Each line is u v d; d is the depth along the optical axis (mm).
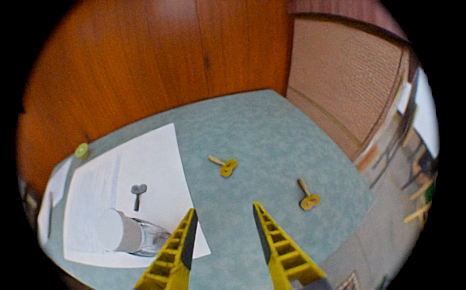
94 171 217
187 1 160
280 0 185
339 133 256
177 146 253
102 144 290
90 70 172
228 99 373
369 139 166
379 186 747
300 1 139
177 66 288
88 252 83
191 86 345
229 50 296
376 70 96
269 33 274
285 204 161
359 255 403
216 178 200
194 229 88
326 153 213
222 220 155
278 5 199
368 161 443
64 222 100
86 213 139
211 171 210
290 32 276
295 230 134
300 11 164
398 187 592
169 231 144
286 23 250
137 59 229
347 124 223
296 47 281
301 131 260
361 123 181
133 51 208
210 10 196
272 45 307
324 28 158
